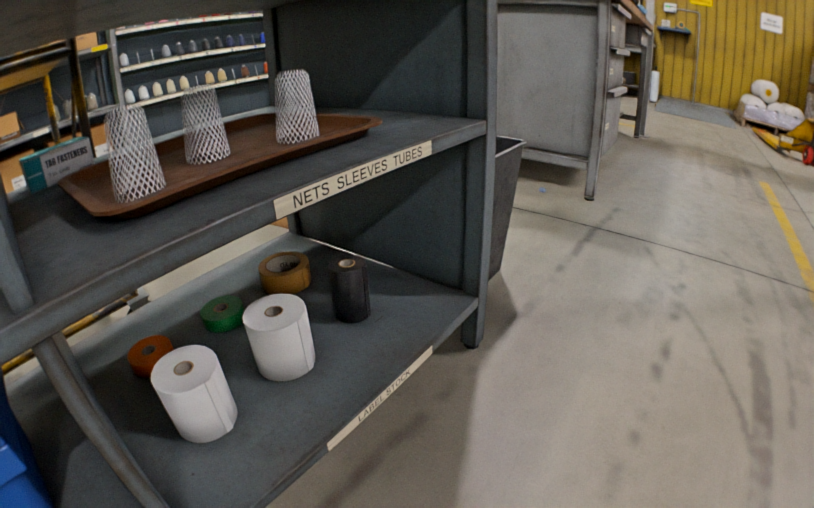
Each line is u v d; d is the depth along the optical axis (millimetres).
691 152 2578
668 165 2231
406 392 814
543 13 1494
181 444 519
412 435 718
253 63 3148
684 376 777
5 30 308
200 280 929
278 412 584
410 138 551
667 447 627
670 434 652
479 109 669
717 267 1168
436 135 564
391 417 758
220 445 524
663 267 1187
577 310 1024
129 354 648
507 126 1828
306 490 615
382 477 640
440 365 880
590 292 1092
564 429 703
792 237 1346
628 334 923
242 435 542
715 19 4497
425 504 591
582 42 1457
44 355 229
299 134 598
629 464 612
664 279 1126
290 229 1144
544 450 666
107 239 308
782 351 784
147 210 346
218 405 522
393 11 690
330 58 824
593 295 1078
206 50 2640
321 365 676
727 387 725
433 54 685
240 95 3153
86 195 360
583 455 646
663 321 953
